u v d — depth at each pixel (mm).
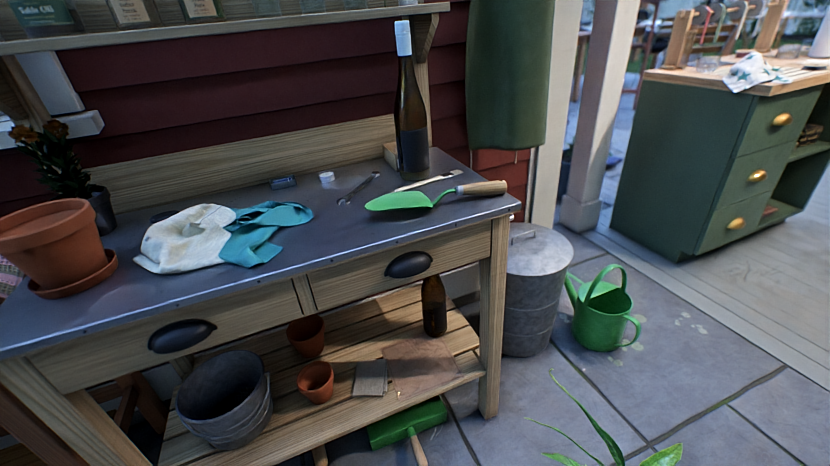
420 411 1109
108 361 572
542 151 1317
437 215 707
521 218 1458
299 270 605
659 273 1629
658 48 4136
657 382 1181
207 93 868
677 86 1463
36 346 503
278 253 633
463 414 1143
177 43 805
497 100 1063
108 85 789
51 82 741
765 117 1294
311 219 736
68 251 558
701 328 1351
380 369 1023
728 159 1362
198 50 823
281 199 831
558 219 2095
